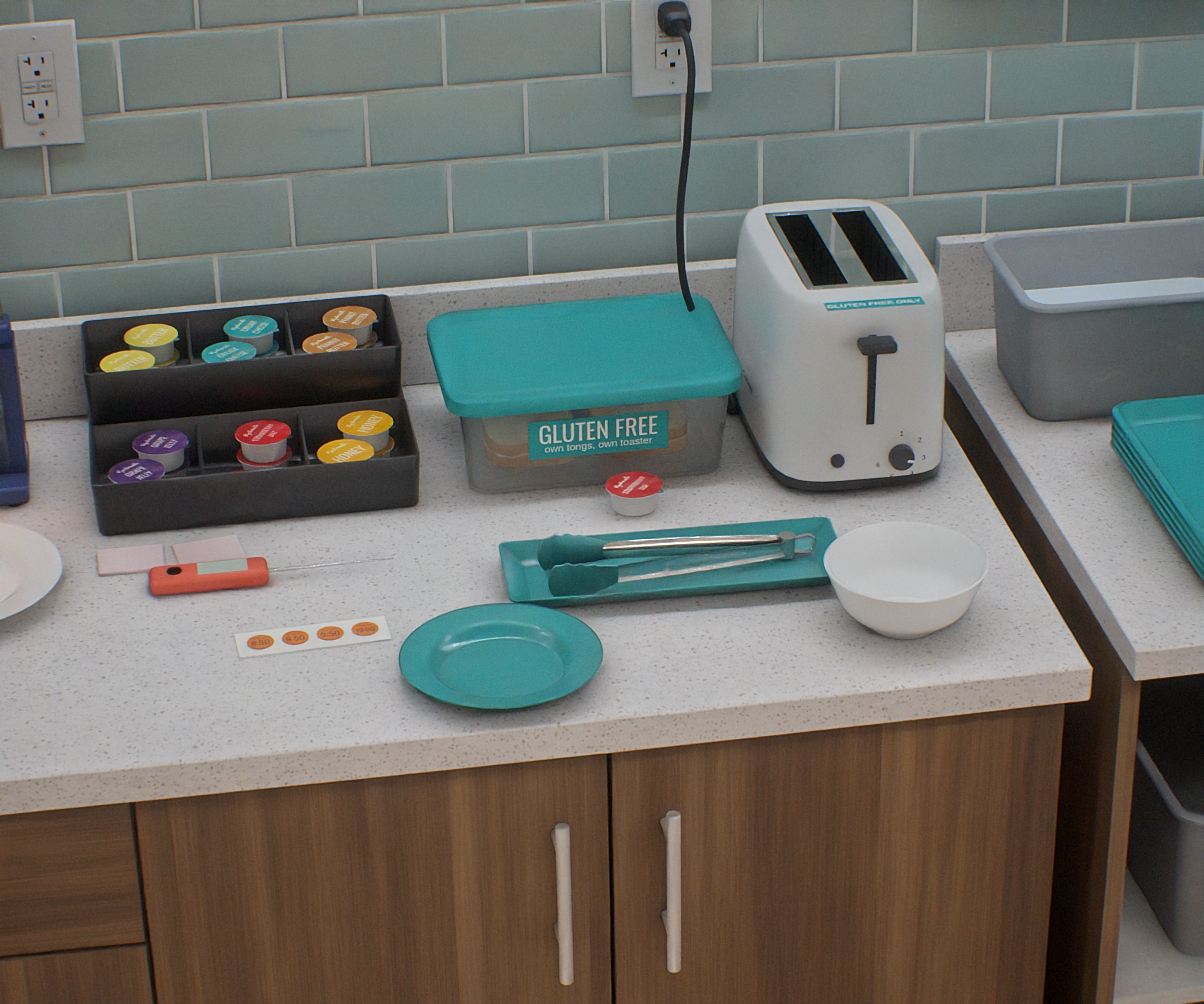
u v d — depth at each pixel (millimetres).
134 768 2446
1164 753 3149
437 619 2606
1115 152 3099
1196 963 2835
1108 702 2666
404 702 2524
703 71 2979
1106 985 2778
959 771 2615
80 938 2546
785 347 2775
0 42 2846
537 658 2573
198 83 2904
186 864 2529
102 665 2584
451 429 2962
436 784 2532
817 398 2777
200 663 2584
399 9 2903
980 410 2998
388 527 2790
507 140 2985
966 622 2621
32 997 2566
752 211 2932
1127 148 3099
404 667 2538
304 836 2535
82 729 2495
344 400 2904
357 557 2742
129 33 2869
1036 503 2834
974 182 3089
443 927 2601
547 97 2970
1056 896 2885
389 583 2699
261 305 2973
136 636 2626
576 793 2559
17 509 2834
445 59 2936
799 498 2825
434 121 2963
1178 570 2694
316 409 2890
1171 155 3111
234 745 2470
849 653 2580
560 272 3060
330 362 2879
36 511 2830
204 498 2779
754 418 2889
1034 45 3030
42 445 2949
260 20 2885
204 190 2956
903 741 2590
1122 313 2899
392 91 2942
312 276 3017
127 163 2930
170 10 2865
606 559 2718
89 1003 2578
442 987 2631
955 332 3137
